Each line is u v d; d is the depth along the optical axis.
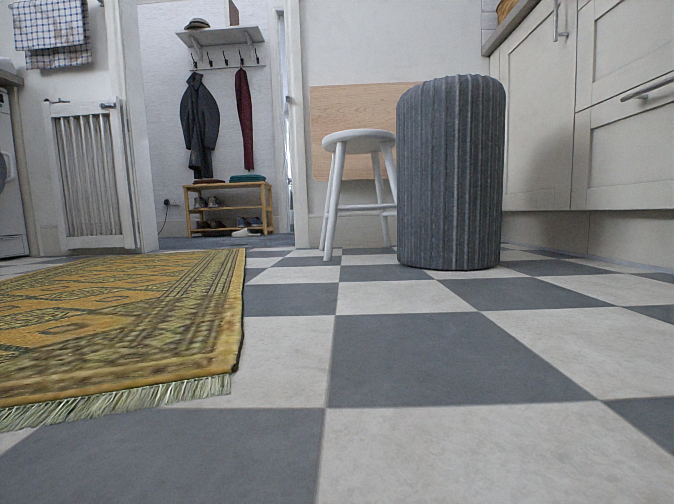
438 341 0.358
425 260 0.795
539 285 0.598
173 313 0.473
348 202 1.430
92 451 0.198
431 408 0.236
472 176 0.728
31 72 1.391
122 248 1.477
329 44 1.338
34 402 0.249
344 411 0.236
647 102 0.625
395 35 1.325
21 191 1.452
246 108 2.621
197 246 1.737
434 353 0.328
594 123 0.772
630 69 0.659
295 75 1.345
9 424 0.225
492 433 0.205
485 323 0.409
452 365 0.301
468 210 0.737
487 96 0.708
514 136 1.169
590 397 0.238
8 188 1.386
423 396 0.252
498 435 0.203
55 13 1.279
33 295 0.619
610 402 0.230
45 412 0.237
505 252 1.074
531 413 0.223
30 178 1.461
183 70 2.648
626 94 0.674
